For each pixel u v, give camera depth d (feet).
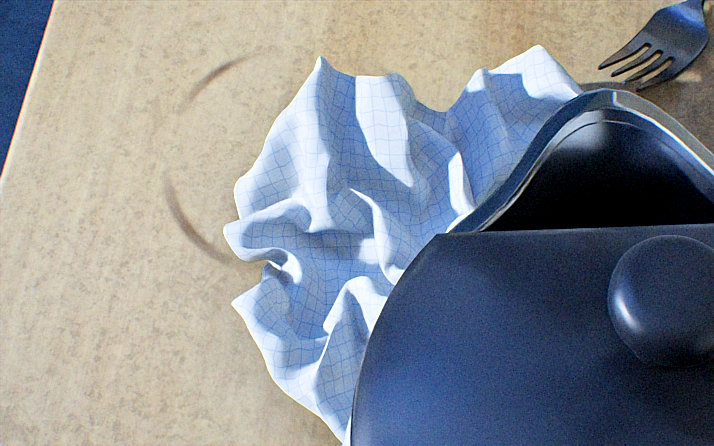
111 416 1.763
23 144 1.973
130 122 1.992
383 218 1.827
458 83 2.029
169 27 2.080
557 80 1.901
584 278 0.996
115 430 1.754
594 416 0.935
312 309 1.821
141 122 1.992
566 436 0.929
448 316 0.983
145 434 1.751
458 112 1.963
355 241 1.882
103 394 1.779
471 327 0.976
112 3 2.103
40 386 1.784
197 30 2.077
